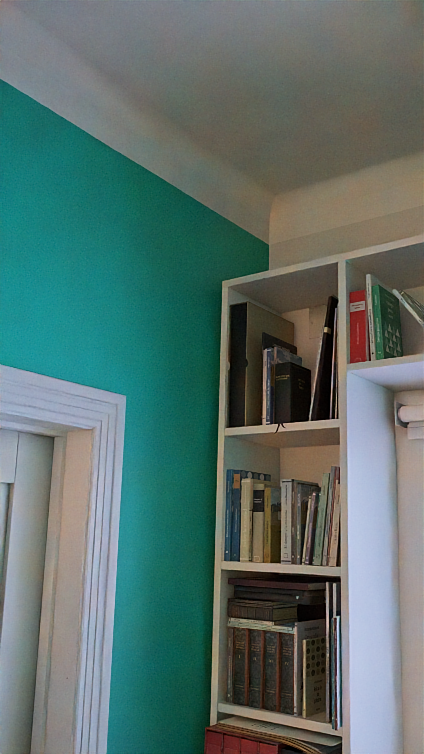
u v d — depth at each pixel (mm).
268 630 1715
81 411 1549
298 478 2041
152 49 1575
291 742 1574
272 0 1422
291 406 1786
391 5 1426
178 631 1735
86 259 1622
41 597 1557
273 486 1833
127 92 1727
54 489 1596
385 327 1705
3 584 1492
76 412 1538
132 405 1691
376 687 1651
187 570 1785
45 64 1579
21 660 1499
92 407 1571
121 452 1622
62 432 1611
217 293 2014
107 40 1551
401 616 1795
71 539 1551
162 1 1434
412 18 1460
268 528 1770
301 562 1704
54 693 1496
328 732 1564
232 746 1644
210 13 1463
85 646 1489
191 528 1815
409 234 1980
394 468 1863
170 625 1714
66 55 1594
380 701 1660
